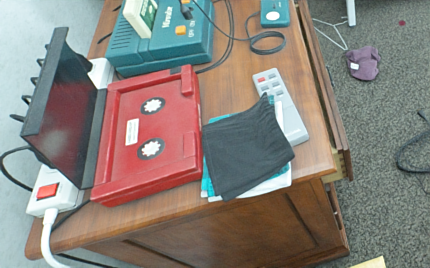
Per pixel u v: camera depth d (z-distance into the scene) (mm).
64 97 442
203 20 658
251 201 601
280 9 751
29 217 529
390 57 1704
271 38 714
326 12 1922
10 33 578
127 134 522
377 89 1567
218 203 496
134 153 502
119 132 524
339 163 707
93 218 469
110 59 590
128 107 555
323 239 930
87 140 483
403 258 1109
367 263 407
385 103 1516
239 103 603
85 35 779
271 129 522
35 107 371
